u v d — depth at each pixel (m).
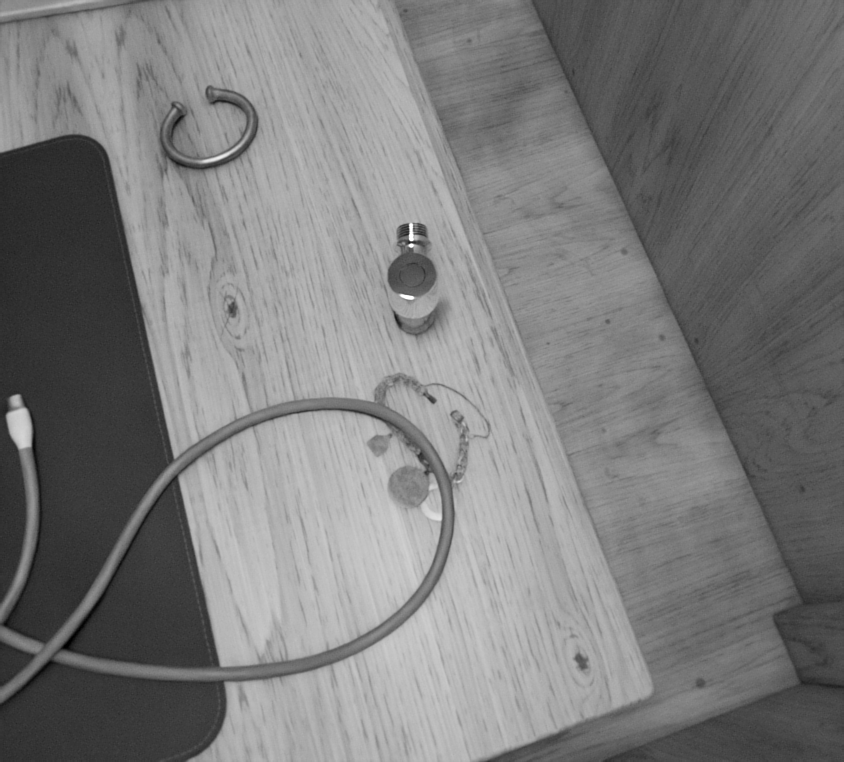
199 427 0.560
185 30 0.674
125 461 0.548
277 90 0.654
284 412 0.558
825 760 0.599
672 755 0.781
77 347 0.576
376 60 0.665
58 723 0.493
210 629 0.512
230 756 0.490
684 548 0.948
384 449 0.554
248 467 0.550
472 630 0.516
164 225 0.612
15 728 0.491
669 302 1.048
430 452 0.540
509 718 0.499
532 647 0.513
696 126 0.846
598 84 1.064
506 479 0.549
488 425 0.562
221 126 0.642
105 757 0.487
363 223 0.614
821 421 0.778
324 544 0.534
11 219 0.610
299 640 0.513
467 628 0.517
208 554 0.531
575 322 1.043
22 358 0.573
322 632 0.515
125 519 0.535
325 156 0.634
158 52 0.666
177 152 0.624
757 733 0.748
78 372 0.569
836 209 0.663
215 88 0.642
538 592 0.525
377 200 0.621
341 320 0.587
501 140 1.135
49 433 0.554
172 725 0.493
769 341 0.830
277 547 0.533
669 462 0.982
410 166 0.631
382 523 0.539
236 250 0.606
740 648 0.911
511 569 0.529
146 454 0.550
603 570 0.530
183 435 0.557
